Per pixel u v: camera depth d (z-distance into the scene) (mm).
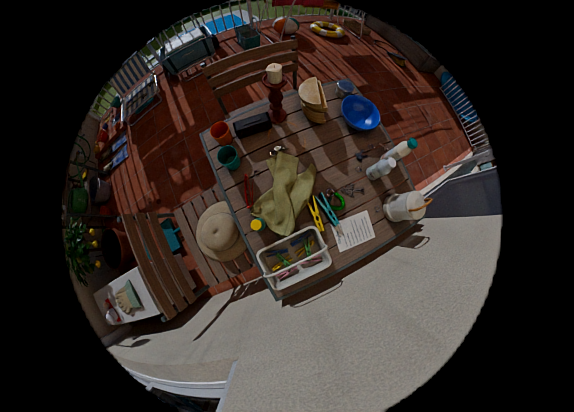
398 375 171
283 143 691
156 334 835
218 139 611
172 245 1401
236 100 1441
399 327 293
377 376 200
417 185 1425
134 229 625
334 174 688
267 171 688
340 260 679
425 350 183
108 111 1450
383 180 688
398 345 246
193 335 707
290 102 697
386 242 683
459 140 1446
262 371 348
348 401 170
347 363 276
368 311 416
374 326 347
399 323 305
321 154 690
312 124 694
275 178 671
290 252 676
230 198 685
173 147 1428
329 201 674
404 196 552
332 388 222
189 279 1261
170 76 1455
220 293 1393
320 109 588
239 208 684
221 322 775
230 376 367
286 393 248
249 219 683
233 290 1323
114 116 1377
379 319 360
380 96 1449
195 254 950
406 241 685
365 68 1460
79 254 588
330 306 544
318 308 567
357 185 687
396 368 191
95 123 1279
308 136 692
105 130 1372
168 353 550
